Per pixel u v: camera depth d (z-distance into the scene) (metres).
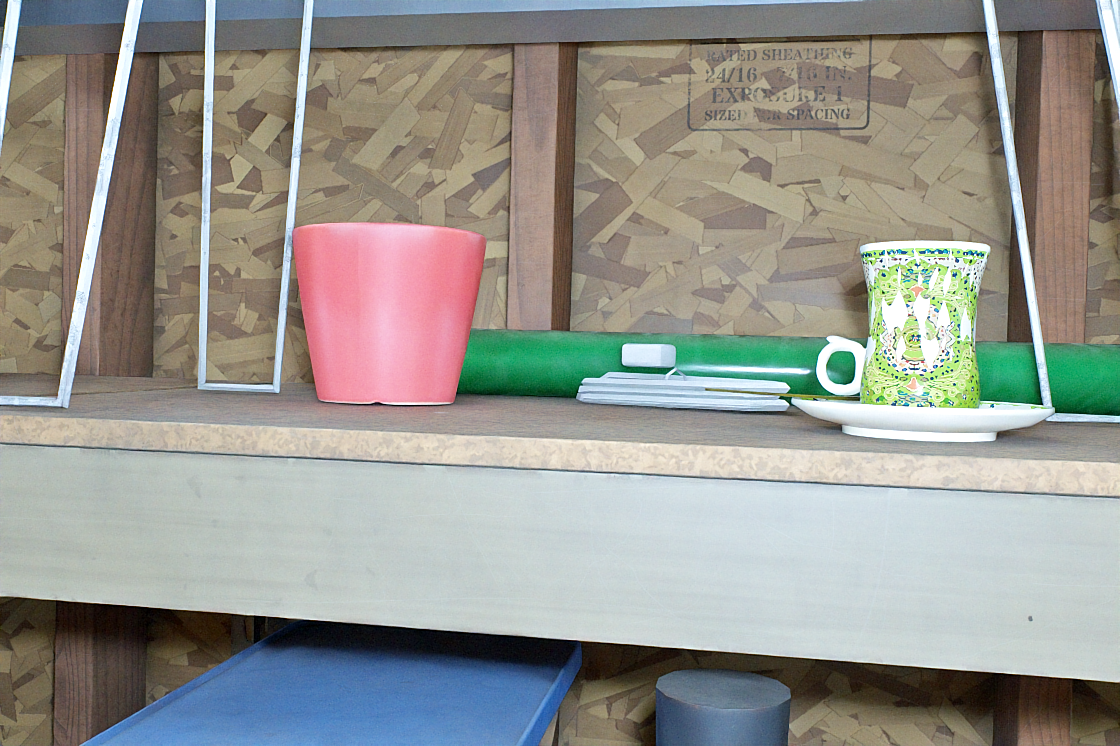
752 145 0.948
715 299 0.956
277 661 0.720
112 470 0.439
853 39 0.931
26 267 1.079
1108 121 0.896
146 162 1.032
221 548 0.431
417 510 0.416
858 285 0.934
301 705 0.633
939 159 0.920
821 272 0.939
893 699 0.933
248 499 0.429
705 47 0.955
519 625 0.409
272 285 1.032
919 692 0.929
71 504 0.443
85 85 0.966
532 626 0.408
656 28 0.789
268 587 0.427
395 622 0.418
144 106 1.026
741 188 0.951
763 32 0.789
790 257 0.944
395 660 0.729
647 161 0.965
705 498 0.396
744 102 0.949
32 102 1.076
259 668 0.703
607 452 0.403
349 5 0.786
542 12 0.764
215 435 0.432
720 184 0.954
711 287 0.957
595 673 0.980
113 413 0.476
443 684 0.680
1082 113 0.816
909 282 0.456
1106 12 0.407
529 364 0.753
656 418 0.551
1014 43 0.908
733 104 0.951
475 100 0.993
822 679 0.944
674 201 0.961
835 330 0.938
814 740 0.946
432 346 0.593
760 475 0.393
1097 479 0.373
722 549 0.395
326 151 1.020
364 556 0.420
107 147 0.478
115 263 0.988
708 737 0.475
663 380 0.647
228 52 1.037
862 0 0.720
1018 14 0.735
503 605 0.410
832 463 0.389
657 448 0.400
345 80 1.016
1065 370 0.690
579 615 0.405
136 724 0.595
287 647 0.754
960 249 0.450
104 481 0.440
